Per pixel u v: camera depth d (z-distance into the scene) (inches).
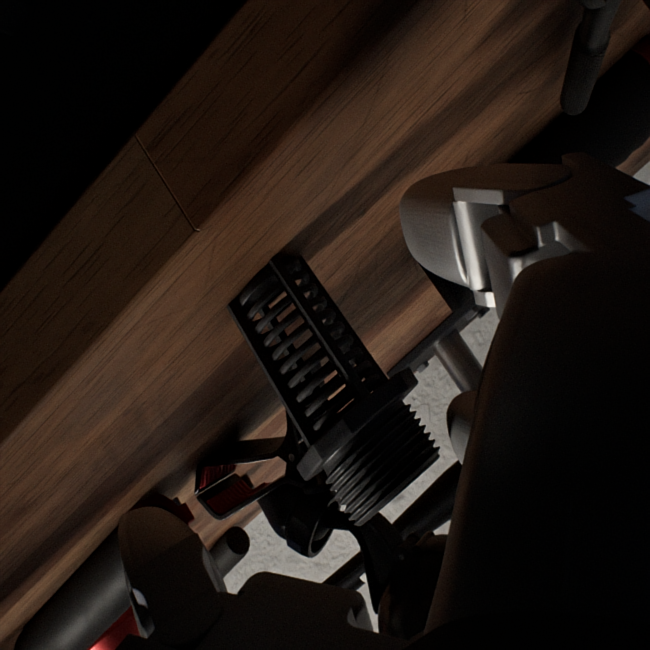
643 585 2.87
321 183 8.11
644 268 4.11
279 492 15.22
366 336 17.79
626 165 26.71
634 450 3.18
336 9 6.56
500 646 2.79
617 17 10.88
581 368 3.63
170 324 8.36
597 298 4.03
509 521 3.28
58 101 9.08
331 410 8.62
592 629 2.70
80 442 9.47
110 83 8.83
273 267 8.93
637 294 3.93
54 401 7.83
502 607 3.09
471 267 7.07
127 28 8.73
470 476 3.60
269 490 15.17
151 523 6.06
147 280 7.27
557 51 10.19
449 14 6.96
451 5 6.84
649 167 41.66
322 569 48.32
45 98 9.14
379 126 7.96
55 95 9.09
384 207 10.43
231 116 6.93
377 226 10.95
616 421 3.31
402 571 13.96
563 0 8.76
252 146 6.86
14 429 7.86
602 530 3.04
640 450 3.17
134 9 8.70
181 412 11.69
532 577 3.08
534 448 3.43
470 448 3.74
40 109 9.17
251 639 4.49
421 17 6.62
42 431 8.27
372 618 46.58
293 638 4.39
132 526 6.10
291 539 15.11
